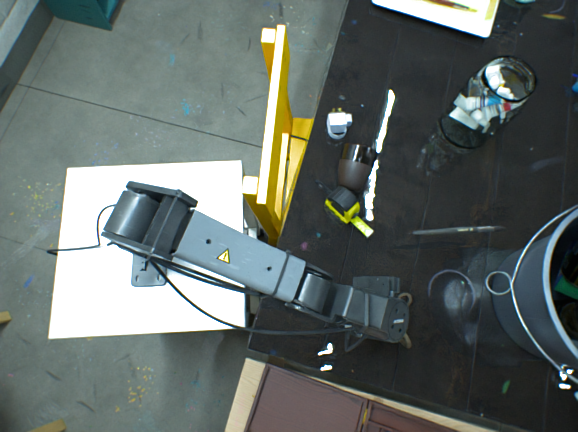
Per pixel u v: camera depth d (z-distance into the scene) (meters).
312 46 1.876
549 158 0.893
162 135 1.734
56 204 1.638
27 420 1.408
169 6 1.932
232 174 0.894
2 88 1.729
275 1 1.949
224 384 1.450
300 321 0.785
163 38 1.879
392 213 0.852
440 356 0.770
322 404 0.756
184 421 1.413
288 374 0.764
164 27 1.897
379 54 0.967
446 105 0.929
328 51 1.869
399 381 0.756
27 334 1.491
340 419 0.748
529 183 0.875
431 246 0.832
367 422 0.734
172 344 1.487
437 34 0.986
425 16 0.989
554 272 0.814
